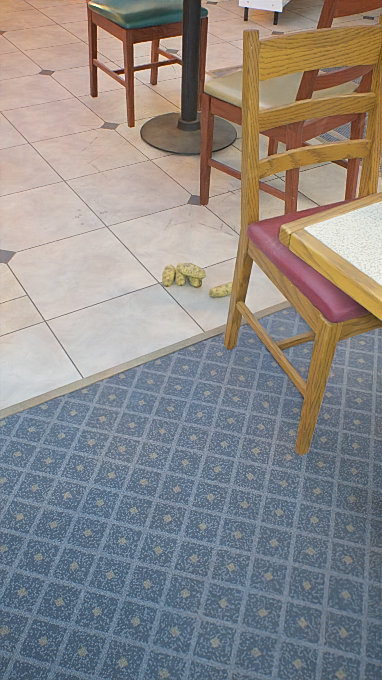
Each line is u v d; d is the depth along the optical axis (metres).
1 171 2.676
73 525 1.440
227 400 1.738
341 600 1.326
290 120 1.497
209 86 2.188
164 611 1.299
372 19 4.488
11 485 1.515
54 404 1.710
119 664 1.220
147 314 2.002
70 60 3.703
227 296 2.082
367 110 1.559
